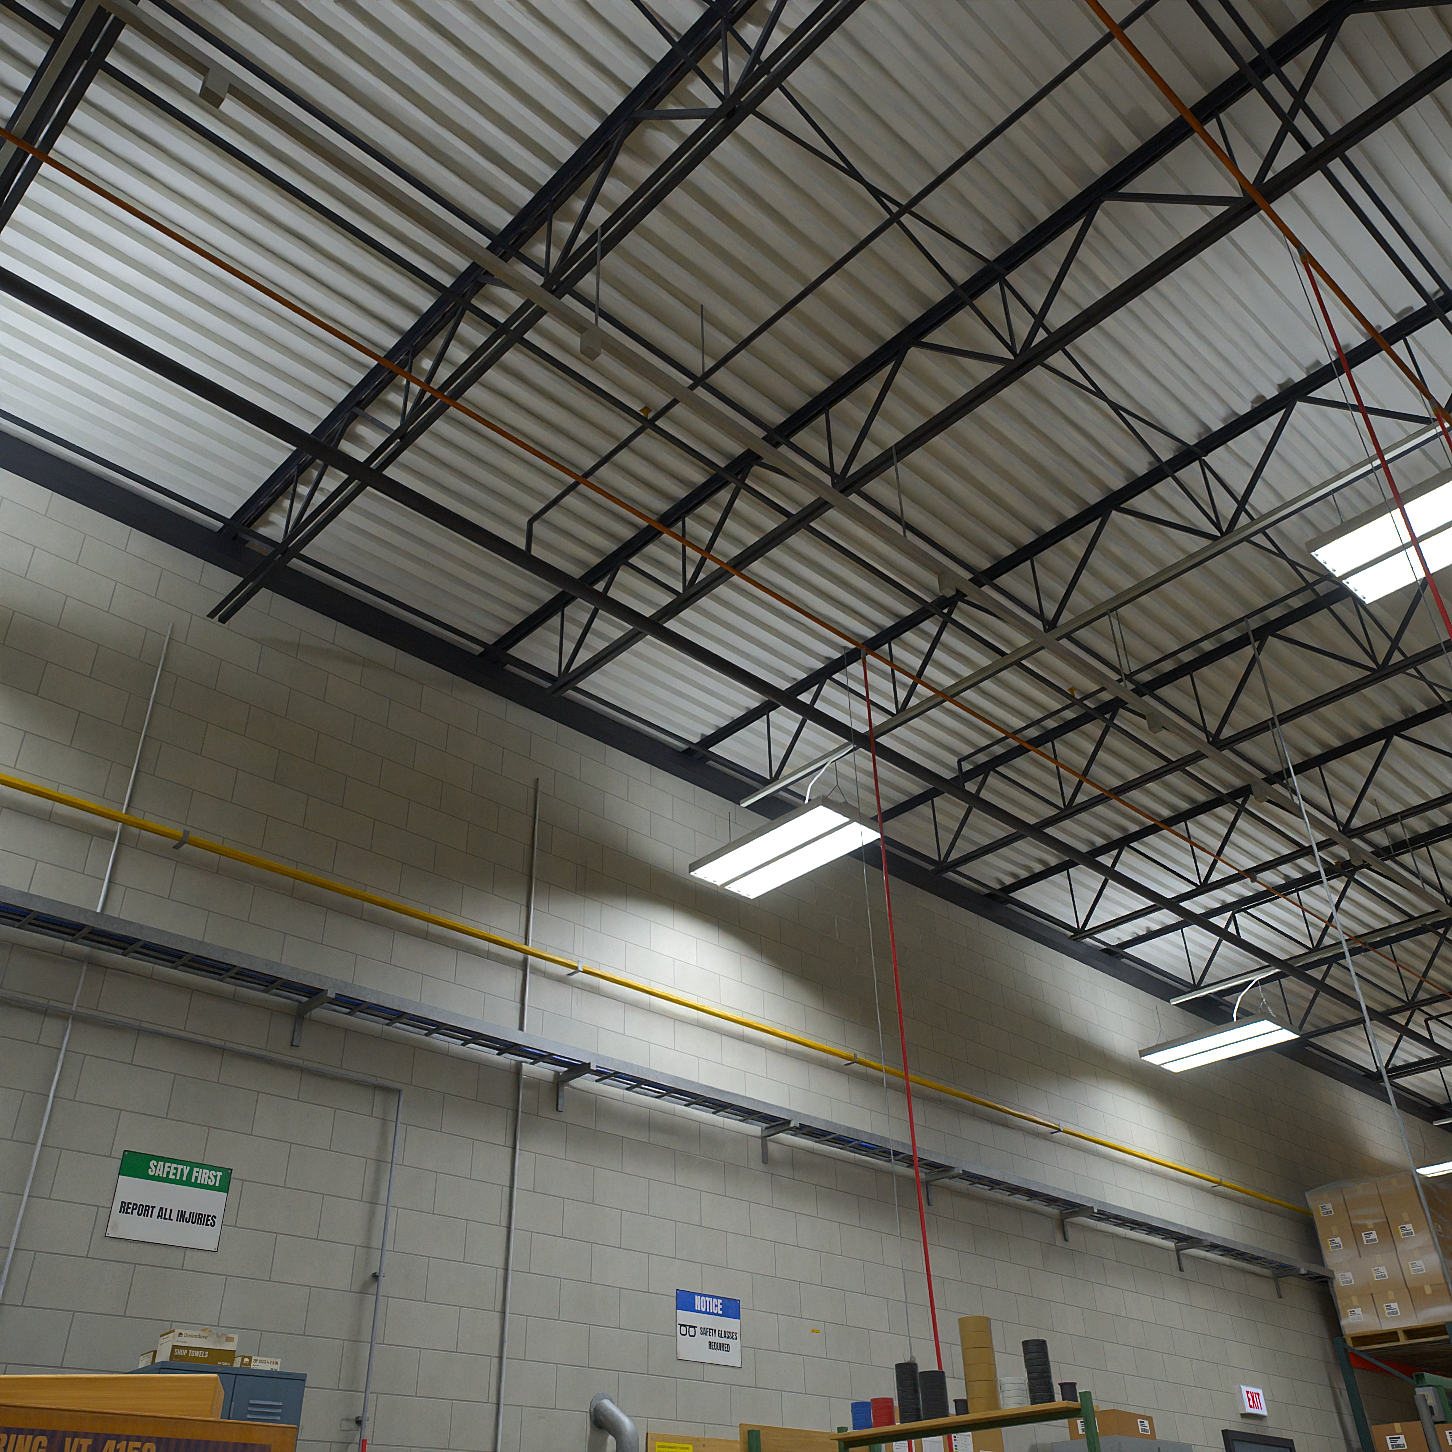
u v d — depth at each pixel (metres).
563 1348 7.093
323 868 7.292
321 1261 6.398
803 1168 8.870
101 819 6.555
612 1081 7.990
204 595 7.502
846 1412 8.258
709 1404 7.585
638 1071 7.865
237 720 7.310
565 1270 7.295
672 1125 8.242
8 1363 5.384
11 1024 5.896
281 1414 5.518
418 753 8.080
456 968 7.619
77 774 6.567
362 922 7.319
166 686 7.100
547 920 8.232
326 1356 6.234
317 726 7.655
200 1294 5.970
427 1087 7.173
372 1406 6.286
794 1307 8.316
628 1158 7.903
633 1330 7.438
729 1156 8.461
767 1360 7.999
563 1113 7.714
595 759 9.124
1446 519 6.156
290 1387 5.584
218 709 7.257
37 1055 5.916
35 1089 5.854
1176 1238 11.487
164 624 7.249
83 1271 5.693
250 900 6.916
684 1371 7.560
